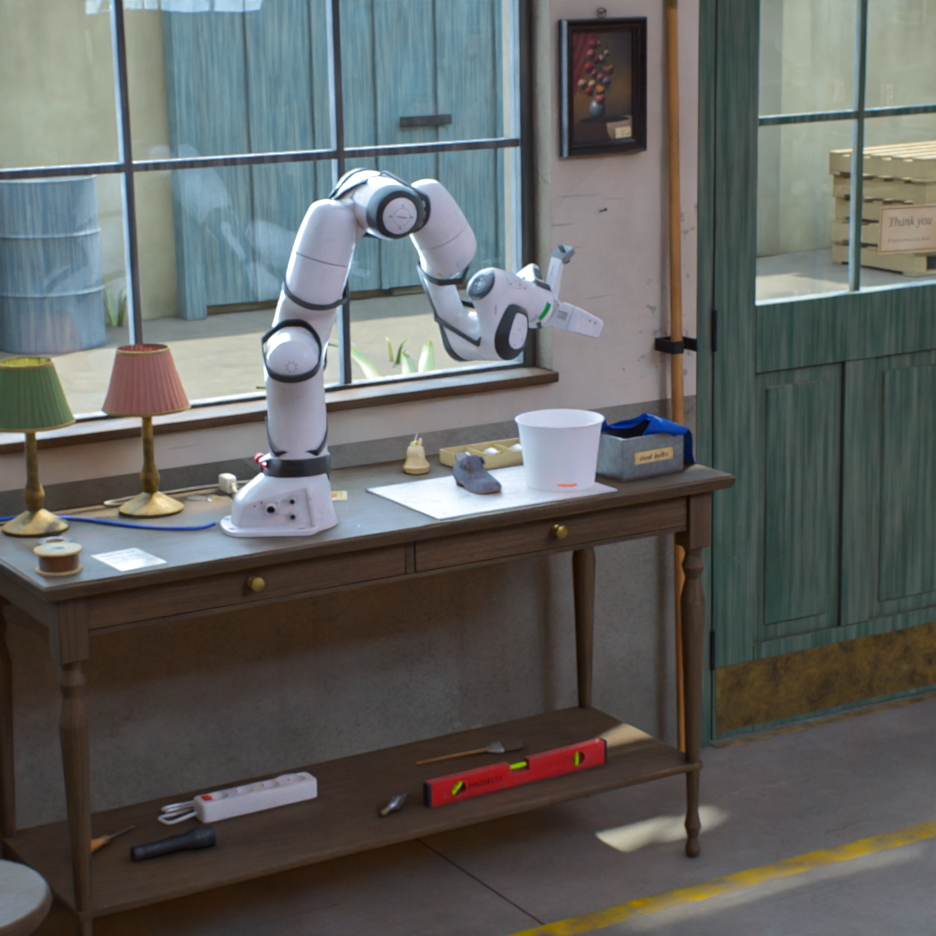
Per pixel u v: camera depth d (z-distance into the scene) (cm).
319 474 415.2
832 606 554.7
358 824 439.1
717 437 524.6
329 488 419.3
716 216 512.6
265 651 472.8
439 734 499.6
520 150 490.7
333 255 405.4
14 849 431.4
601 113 490.2
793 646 548.7
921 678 572.5
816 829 488.4
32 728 448.8
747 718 545.1
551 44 481.6
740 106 510.4
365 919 447.1
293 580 411.0
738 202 515.1
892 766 525.5
